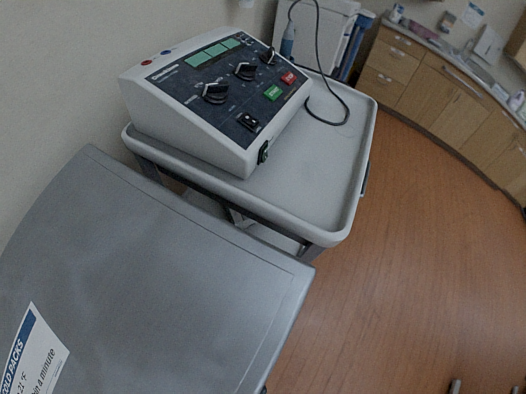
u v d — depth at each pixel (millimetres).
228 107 289
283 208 309
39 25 132
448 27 1144
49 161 300
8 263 153
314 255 360
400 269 1119
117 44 313
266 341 179
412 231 1263
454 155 1850
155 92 245
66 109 289
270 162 348
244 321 184
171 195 240
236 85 310
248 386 155
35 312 139
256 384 157
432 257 1183
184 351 162
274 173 338
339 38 676
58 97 257
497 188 1717
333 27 647
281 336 182
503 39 805
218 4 489
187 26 455
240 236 227
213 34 340
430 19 1239
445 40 1317
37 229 187
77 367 128
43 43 163
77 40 224
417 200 1407
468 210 1466
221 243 219
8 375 81
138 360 150
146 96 254
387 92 1738
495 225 1450
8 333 111
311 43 745
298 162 356
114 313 166
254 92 322
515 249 1348
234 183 320
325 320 948
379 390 772
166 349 160
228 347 170
